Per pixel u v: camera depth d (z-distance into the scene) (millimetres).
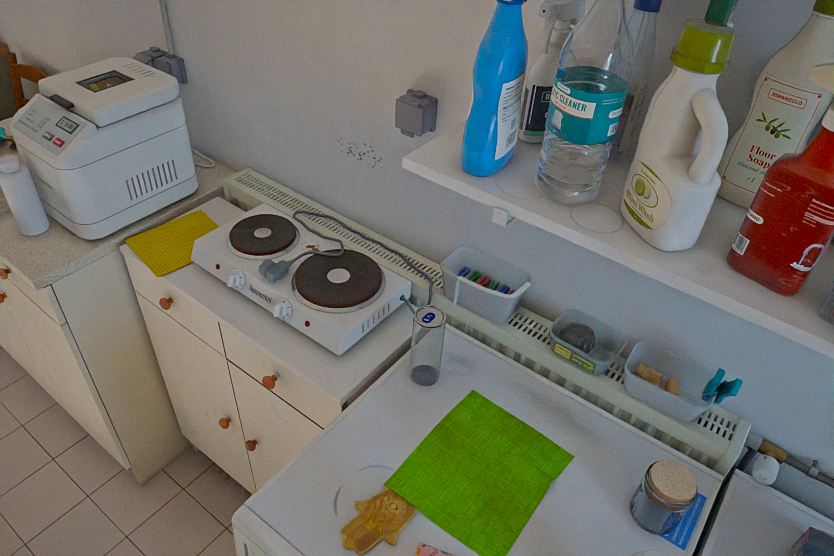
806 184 594
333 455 1015
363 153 1338
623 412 1120
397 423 1073
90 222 1353
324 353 1187
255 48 1382
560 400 1133
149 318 1528
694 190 655
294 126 1436
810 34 663
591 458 1039
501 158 818
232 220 1403
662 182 676
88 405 1643
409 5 1075
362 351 1197
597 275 1119
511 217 812
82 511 1778
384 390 1128
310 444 1028
